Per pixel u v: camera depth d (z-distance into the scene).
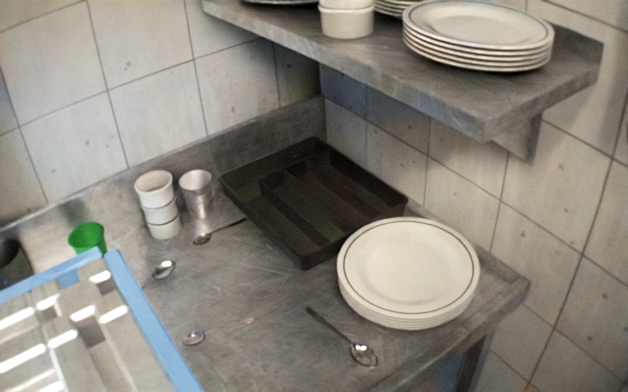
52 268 0.169
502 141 0.762
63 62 0.930
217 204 1.243
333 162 1.321
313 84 1.324
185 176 1.189
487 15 0.689
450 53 0.605
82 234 1.055
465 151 0.990
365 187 1.240
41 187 1.029
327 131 1.405
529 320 1.002
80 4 0.891
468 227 1.071
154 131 1.131
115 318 0.150
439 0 0.714
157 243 1.147
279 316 0.958
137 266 1.091
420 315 0.864
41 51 0.890
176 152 1.160
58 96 0.958
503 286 0.962
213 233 1.160
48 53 0.901
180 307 0.991
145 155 1.146
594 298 0.824
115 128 1.070
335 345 0.895
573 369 0.926
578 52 0.662
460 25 0.659
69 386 0.130
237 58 1.161
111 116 1.051
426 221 1.056
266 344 0.908
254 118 1.252
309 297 0.990
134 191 1.142
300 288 1.010
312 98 1.313
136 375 0.133
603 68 0.648
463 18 0.684
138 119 1.093
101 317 0.150
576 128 0.738
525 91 0.571
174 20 1.026
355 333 0.912
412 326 0.874
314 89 1.334
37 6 0.840
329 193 1.239
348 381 0.832
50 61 0.912
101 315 0.151
